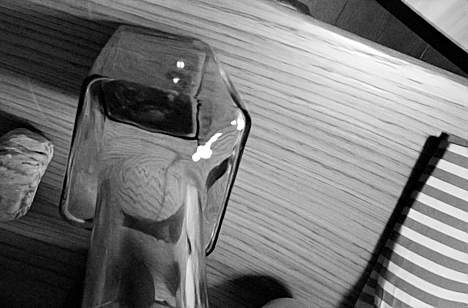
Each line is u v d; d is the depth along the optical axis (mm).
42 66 178
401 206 174
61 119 182
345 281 183
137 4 168
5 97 183
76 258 196
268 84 169
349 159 172
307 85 168
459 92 162
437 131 166
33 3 173
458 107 163
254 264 186
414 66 162
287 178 177
